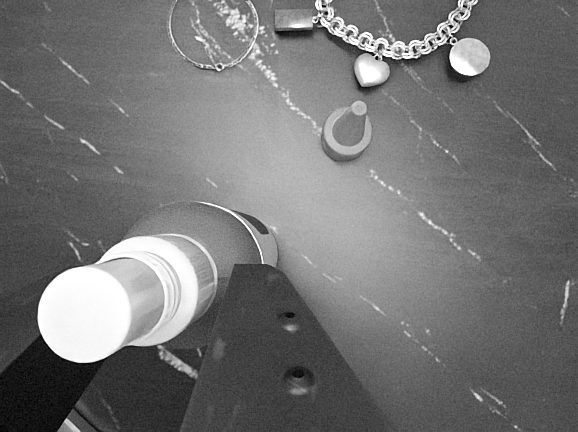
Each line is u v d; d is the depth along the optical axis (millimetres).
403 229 229
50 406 81
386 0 236
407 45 235
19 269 229
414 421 224
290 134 233
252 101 234
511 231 229
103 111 234
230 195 231
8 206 231
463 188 231
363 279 228
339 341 226
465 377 225
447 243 229
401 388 225
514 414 224
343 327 227
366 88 234
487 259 228
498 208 230
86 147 233
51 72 235
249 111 233
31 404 75
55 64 235
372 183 231
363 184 231
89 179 232
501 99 233
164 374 226
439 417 224
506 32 235
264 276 102
